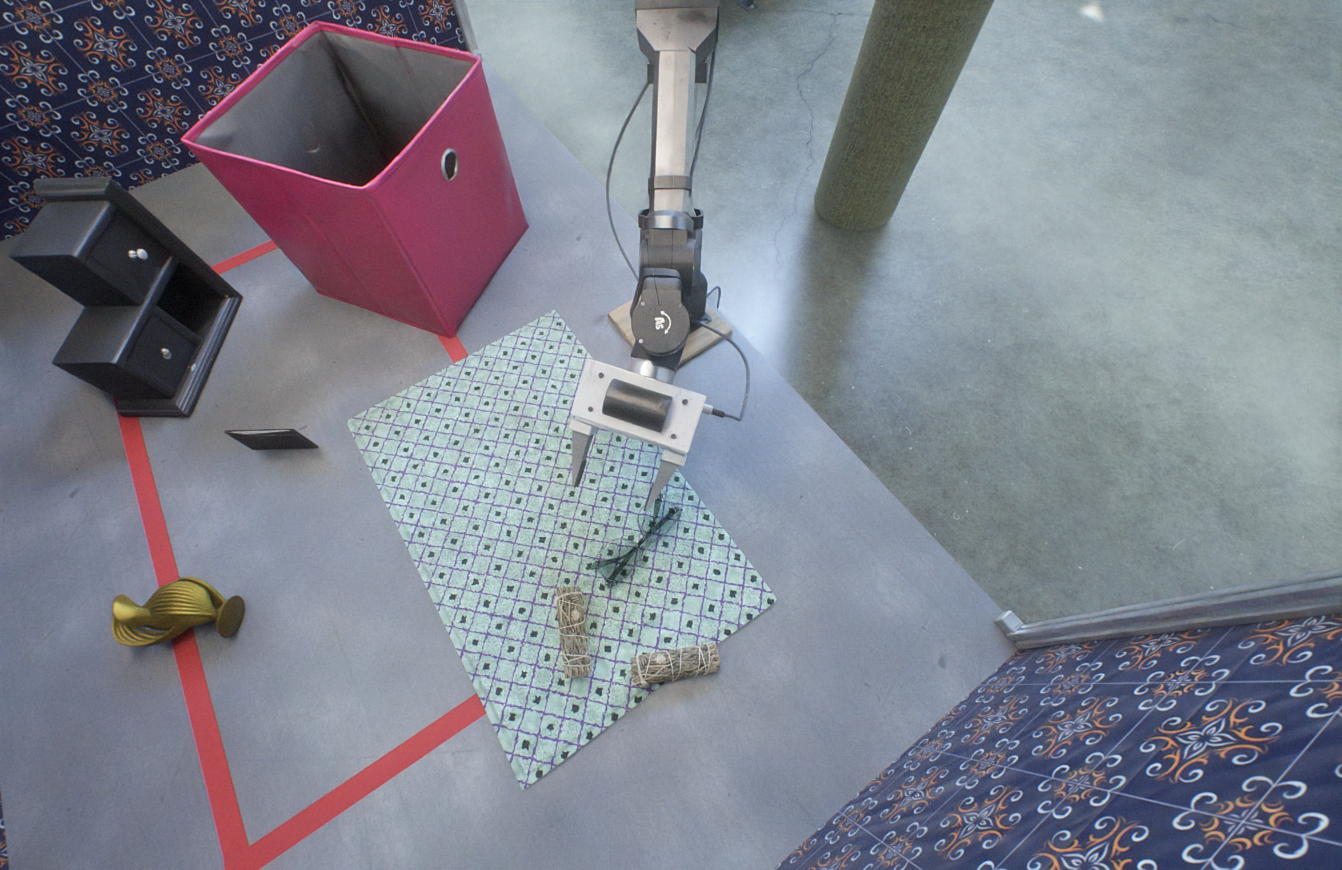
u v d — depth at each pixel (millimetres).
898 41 1439
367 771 591
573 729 600
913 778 515
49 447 781
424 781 586
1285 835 232
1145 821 288
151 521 726
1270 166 2082
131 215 717
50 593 688
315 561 696
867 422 1651
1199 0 2583
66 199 695
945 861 371
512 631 647
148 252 750
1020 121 2238
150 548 710
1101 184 2066
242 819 576
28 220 969
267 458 763
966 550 1473
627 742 597
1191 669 377
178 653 651
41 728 620
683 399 572
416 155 636
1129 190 2048
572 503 716
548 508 714
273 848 563
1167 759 317
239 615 659
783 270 1925
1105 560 1450
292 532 714
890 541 686
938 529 1500
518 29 2643
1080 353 1737
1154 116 2228
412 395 797
